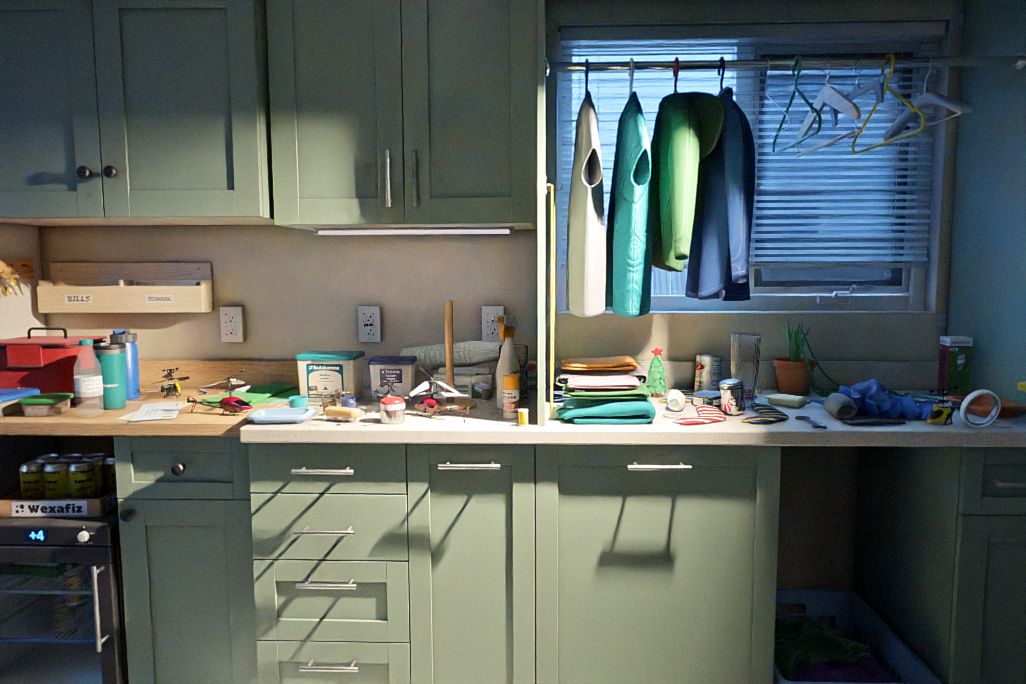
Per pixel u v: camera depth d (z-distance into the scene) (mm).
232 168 2014
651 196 2048
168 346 2456
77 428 1921
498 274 2389
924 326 2353
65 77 2007
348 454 1856
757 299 2434
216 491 1950
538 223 1794
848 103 1839
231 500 1951
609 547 1862
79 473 2085
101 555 1962
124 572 1983
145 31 1986
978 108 2175
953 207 2308
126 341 2214
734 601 1864
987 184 2130
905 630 2093
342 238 2396
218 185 2020
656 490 1843
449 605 1894
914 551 2041
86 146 2015
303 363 2170
